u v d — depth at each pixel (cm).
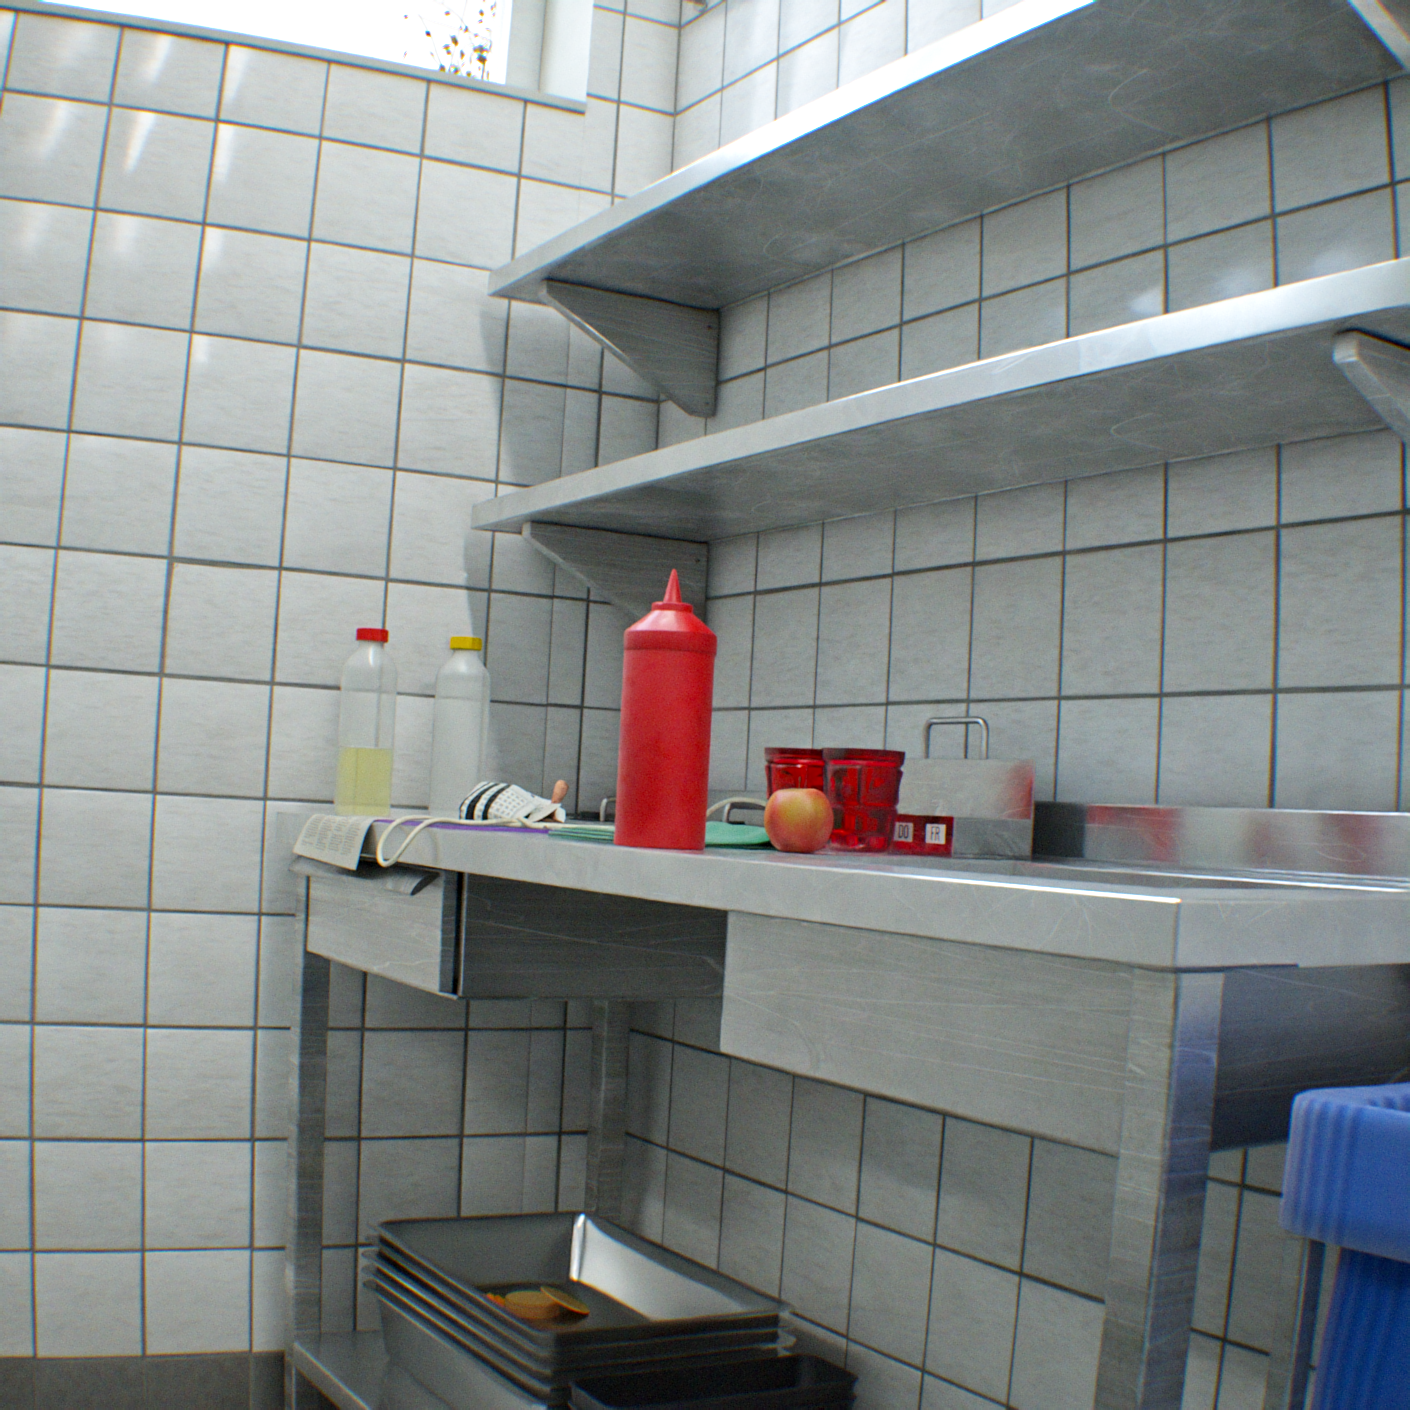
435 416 252.8
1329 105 157.7
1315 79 153.2
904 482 198.3
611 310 246.5
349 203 246.1
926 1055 132.1
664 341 250.5
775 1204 229.6
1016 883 111.6
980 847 178.1
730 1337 197.2
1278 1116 118.5
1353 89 153.8
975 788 189.3
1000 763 186.0
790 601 235.8
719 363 254.9
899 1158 208.0
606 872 156.0
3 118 221.8
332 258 245.0
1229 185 169.6
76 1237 227.4
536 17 279.0
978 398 155.5
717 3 262.1
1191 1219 101.5
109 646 230.6
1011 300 199.3
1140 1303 100.7
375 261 248.1
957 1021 129.3
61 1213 226.5
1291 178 162.2
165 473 234.2
